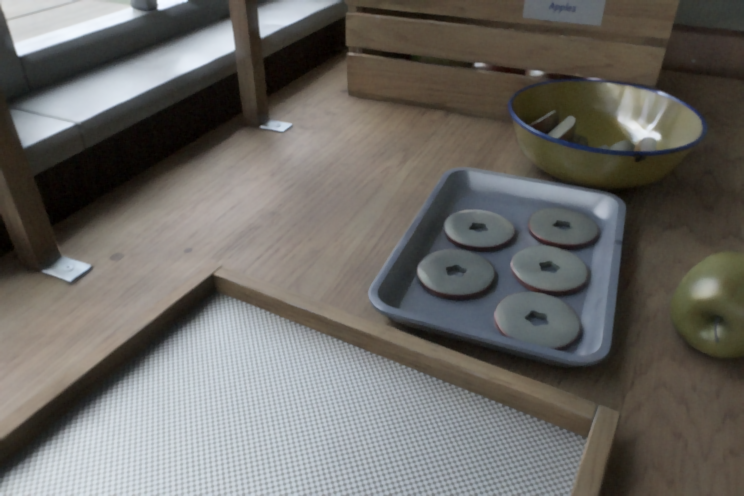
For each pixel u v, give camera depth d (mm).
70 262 535
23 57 647
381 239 571
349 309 488
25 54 649
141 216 604
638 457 374
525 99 706
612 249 517
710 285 414
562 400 381
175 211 612
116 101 643
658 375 430
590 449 351
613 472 366
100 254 550
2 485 351
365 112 826
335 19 1014
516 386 390
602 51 711
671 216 607
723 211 615
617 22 689
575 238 556
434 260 528
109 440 377
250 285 475
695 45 982
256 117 774
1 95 456
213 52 783
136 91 667
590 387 421
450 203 616
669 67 1015
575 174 606
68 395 391
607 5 683
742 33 947
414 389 411
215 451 370
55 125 591
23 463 363
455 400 403
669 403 409
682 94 884
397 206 621
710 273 422
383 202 628
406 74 822
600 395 415
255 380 418
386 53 946
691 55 992
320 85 911
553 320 464
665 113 688
